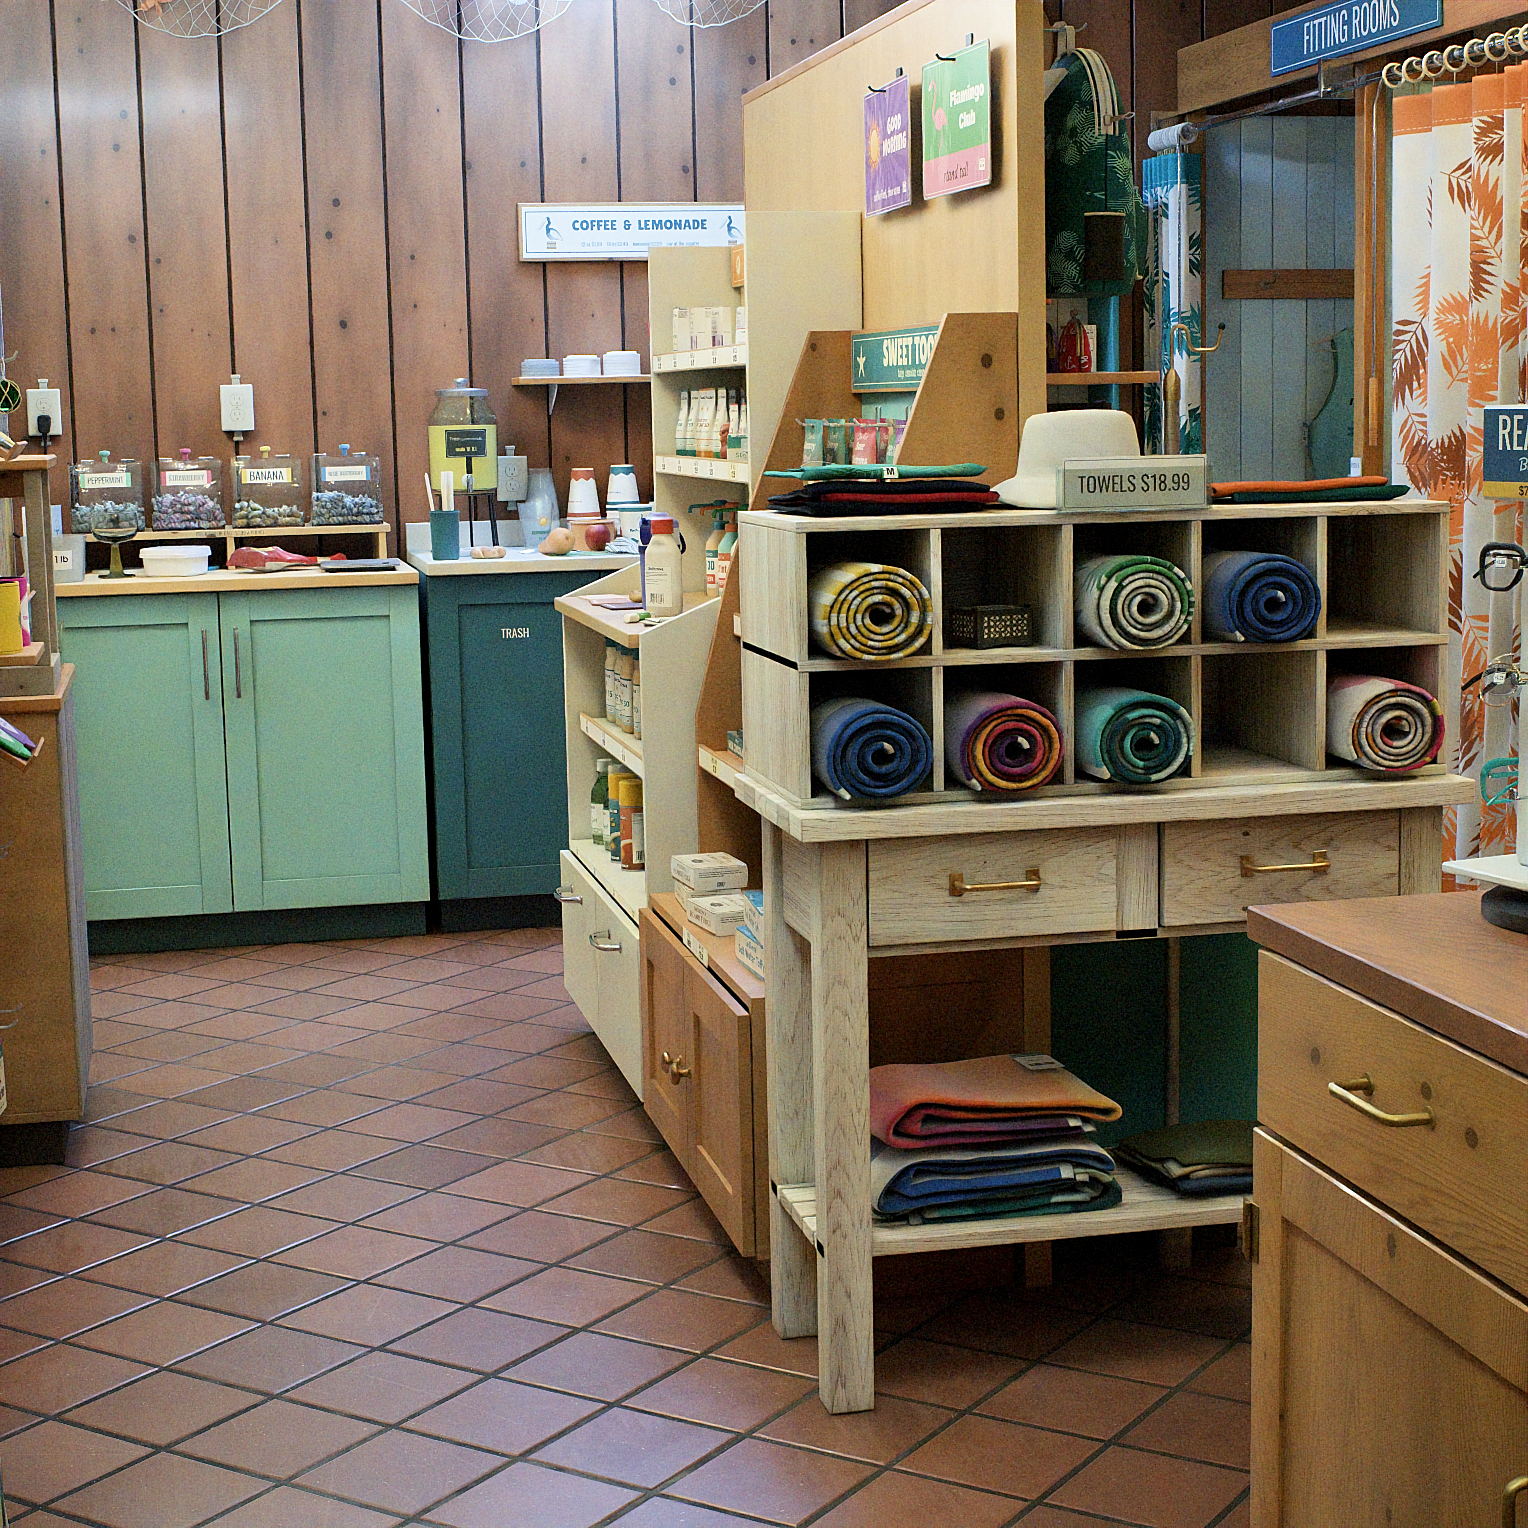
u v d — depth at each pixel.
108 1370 3.521
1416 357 5.670
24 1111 4.465
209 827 6.217
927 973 3.680
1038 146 3.562
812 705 3.352
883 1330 3.621
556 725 6.373
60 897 4.432
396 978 5.936
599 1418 3.322
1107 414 3.390
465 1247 4.019
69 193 6.511
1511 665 2.032
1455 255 5.451
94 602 6.093
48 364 6.552
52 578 4.602
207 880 6.231
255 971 6.032
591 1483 3.120
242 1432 3.298
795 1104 3.546
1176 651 3.309
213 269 6.609
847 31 6.877
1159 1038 3.866
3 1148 4.483
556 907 6.484
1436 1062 1.842
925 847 3.245
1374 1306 1.973
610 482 6.806
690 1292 3.794
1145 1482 3.087
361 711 6.267
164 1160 4.514
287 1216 4.186
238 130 6.579
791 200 4.868
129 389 6.603
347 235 6.669
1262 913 2.133
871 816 3.194
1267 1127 2.175
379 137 6.655
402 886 6.334
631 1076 4.584
